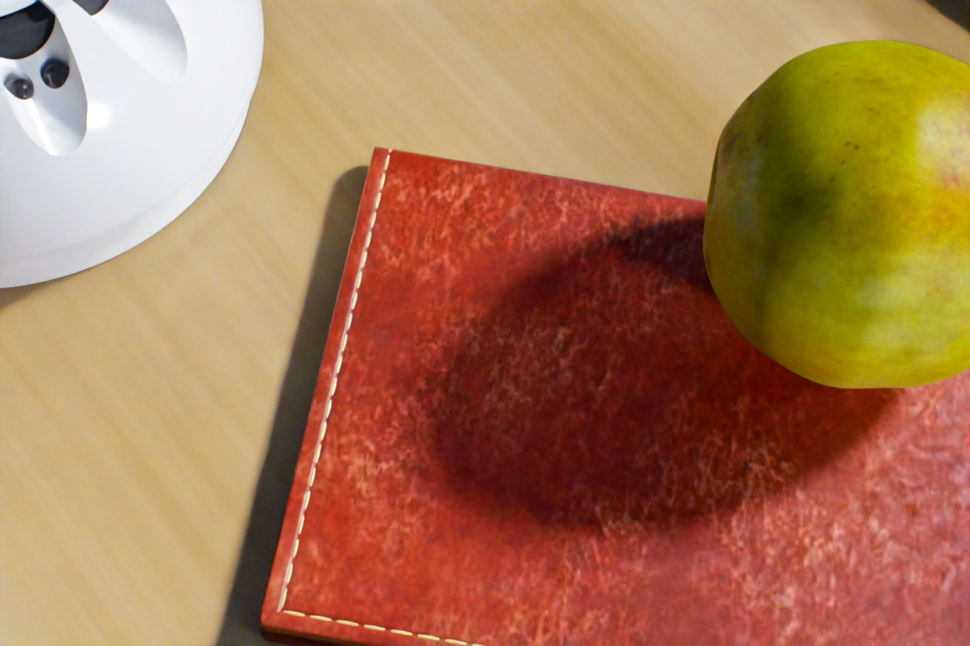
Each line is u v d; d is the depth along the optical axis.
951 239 0.263
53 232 0.298
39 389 0.302
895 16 0.356
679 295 0.311
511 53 0.346
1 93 0.283
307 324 0.312
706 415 0.299
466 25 0.349
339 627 0.276
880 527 0.290
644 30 0.351
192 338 0.309
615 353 0.305
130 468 0.295
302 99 0.337
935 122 0.266
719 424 0.298
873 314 0.266
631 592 0.282
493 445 0.294
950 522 0.291
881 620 0.282
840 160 0.265
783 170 0.268
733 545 0.287
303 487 0.288
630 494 0.291
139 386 0.304
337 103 0.337
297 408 0.303
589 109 0.340
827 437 0.298
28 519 0.290
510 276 0.312
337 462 0.291
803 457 0.296
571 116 0.339
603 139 0.336
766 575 0.285
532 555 0.284
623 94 0.342
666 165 0.334
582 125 0.338
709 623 0.280
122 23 0.298
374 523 0.286
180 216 0.322
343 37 0.346
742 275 0.275
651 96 0.342
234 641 0.281
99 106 0.291
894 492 0.294
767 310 0.274
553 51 0.347
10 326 0.308
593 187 0.323
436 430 0.295
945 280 0.265
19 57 0.290
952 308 0.267
